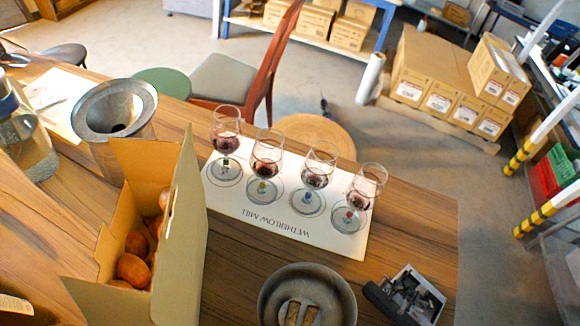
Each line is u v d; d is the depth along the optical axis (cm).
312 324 44.9
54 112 65.4
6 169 52.5
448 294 52.9
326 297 48.4
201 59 258.1
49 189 52.1
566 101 168.8
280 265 52.8
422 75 220.6
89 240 47.9
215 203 58.3
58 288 40.8
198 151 66.0
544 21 213.7
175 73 123.1
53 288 40.6
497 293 156.8
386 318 48.7
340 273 53.5
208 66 173.0
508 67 197.9
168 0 287.7
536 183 201.8
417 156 223.6
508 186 221.9
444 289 53.6
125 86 54.0
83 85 73.6
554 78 209.3
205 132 69.9
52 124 62.8
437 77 219.4
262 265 52.2
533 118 235.5
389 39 351.5
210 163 64.2
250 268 51.5
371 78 229.1
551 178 191.5
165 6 294.2
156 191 45.9
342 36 256.5
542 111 233.1
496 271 167.3
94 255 32.5
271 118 204.0
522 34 394.3
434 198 68.5
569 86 193.2
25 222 46.4
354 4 265.7
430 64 232.0
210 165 63.9
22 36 252.1
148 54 253.6
